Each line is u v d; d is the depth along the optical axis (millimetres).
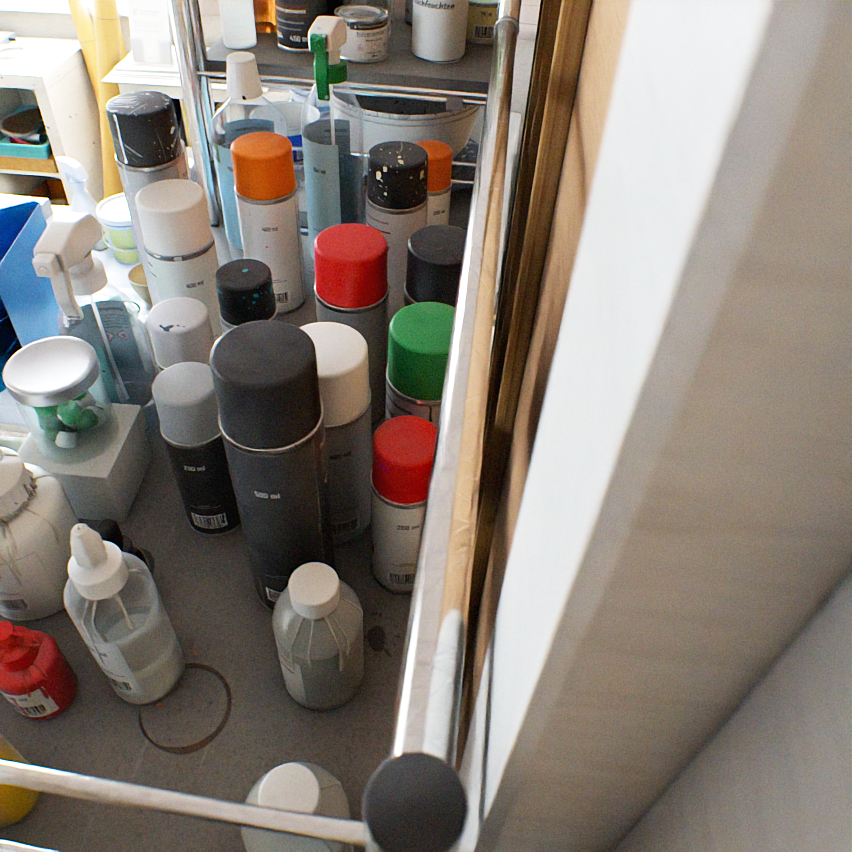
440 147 827
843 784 94
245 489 472
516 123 2747
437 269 600
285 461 448
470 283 409
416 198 743
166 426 539
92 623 436
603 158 137
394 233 762
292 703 528
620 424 96
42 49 2723
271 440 434
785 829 108
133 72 2534
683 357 81
